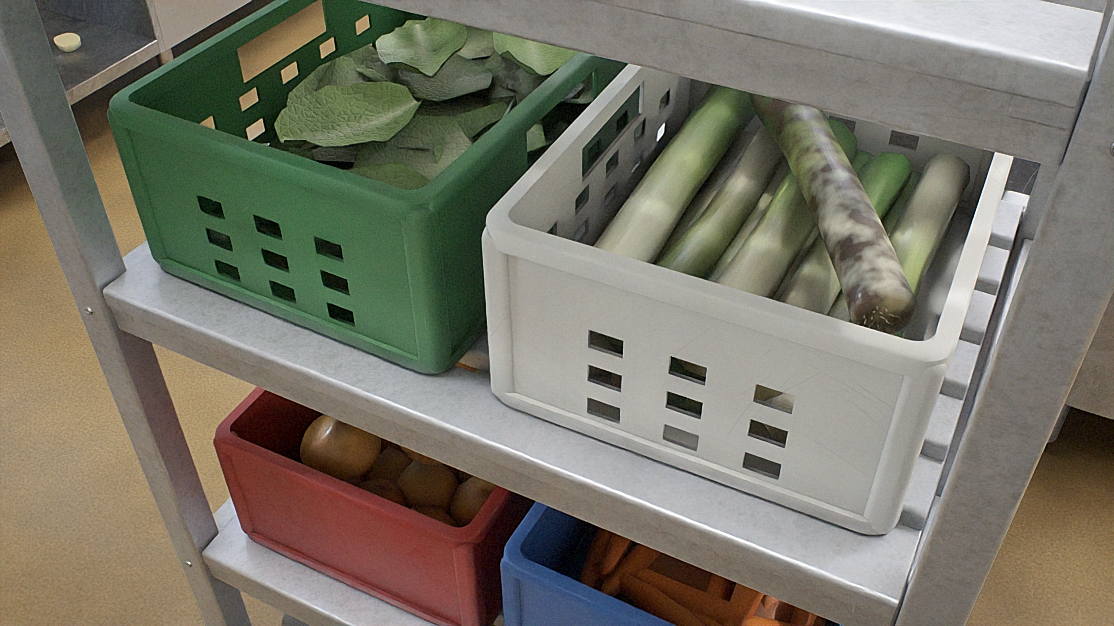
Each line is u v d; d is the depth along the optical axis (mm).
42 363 1971
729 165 857
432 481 1024
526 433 702
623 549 955
